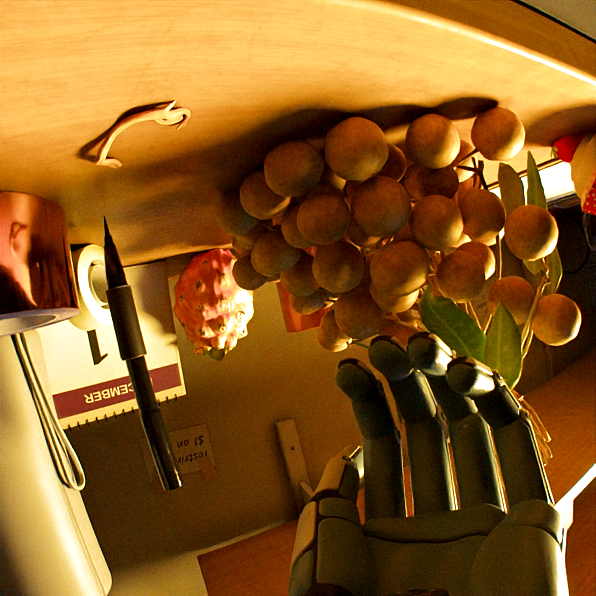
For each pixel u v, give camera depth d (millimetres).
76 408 309
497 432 125
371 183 160
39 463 190
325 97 130
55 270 144
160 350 351
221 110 123
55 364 295
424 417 155
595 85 143
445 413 146
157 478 447
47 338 289
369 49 104
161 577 429
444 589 73
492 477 123
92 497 413
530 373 747
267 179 160
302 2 78
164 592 427
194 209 225
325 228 163
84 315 216
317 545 101
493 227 163
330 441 548
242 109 126
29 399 196
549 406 613
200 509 464
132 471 438
